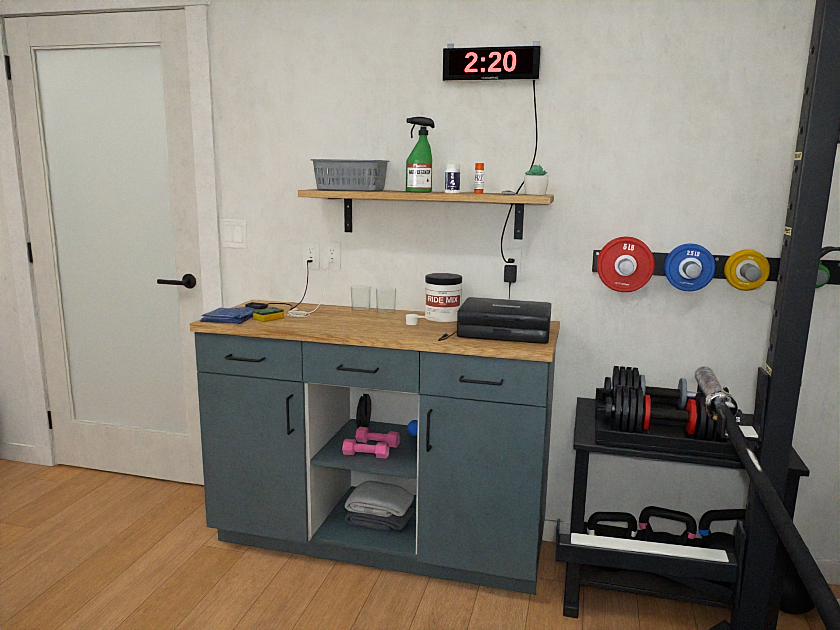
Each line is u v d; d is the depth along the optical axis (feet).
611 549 5.211
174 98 8.584
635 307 7.679
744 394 7.579
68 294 9.735
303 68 8.067
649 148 7.277
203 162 8.614
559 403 8.155
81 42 8.751
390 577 7.737
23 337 9.989
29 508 9.145
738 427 4.658
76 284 9.661
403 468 7.456
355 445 7.756
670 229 7.401
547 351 6.597
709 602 6.728
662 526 8.159
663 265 7.477
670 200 7.336
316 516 7.961
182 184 8.822
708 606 7.311
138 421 9.910
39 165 9.327
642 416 6.508
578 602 7.143
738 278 7.151
